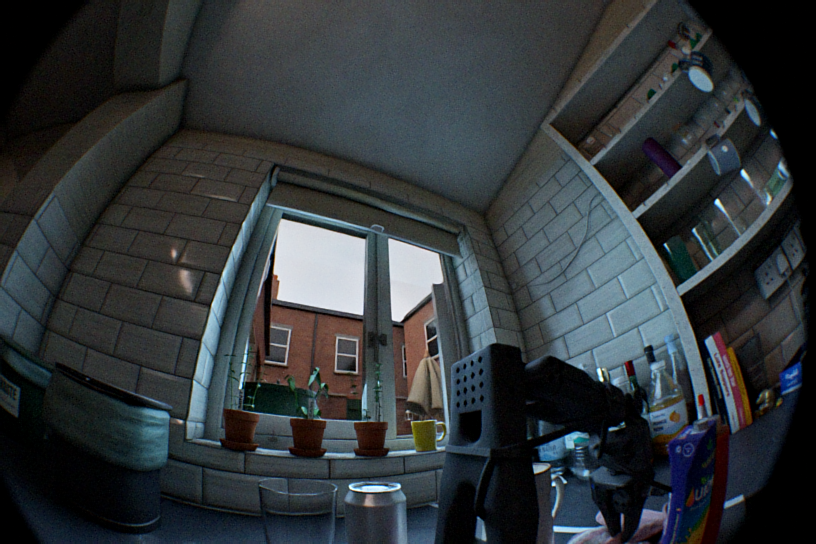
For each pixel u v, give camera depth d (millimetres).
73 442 116
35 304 210
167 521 208
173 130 743
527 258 1085
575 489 383
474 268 1154
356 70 811
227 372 649
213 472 389
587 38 564
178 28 364
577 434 481
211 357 612
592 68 487
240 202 754
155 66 425
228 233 680
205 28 470
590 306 751
